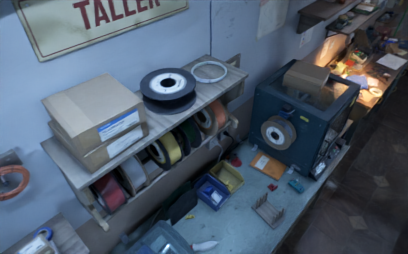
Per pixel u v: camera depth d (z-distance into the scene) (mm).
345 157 2908
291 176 1746
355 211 2452
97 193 913
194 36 1156
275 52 1790
